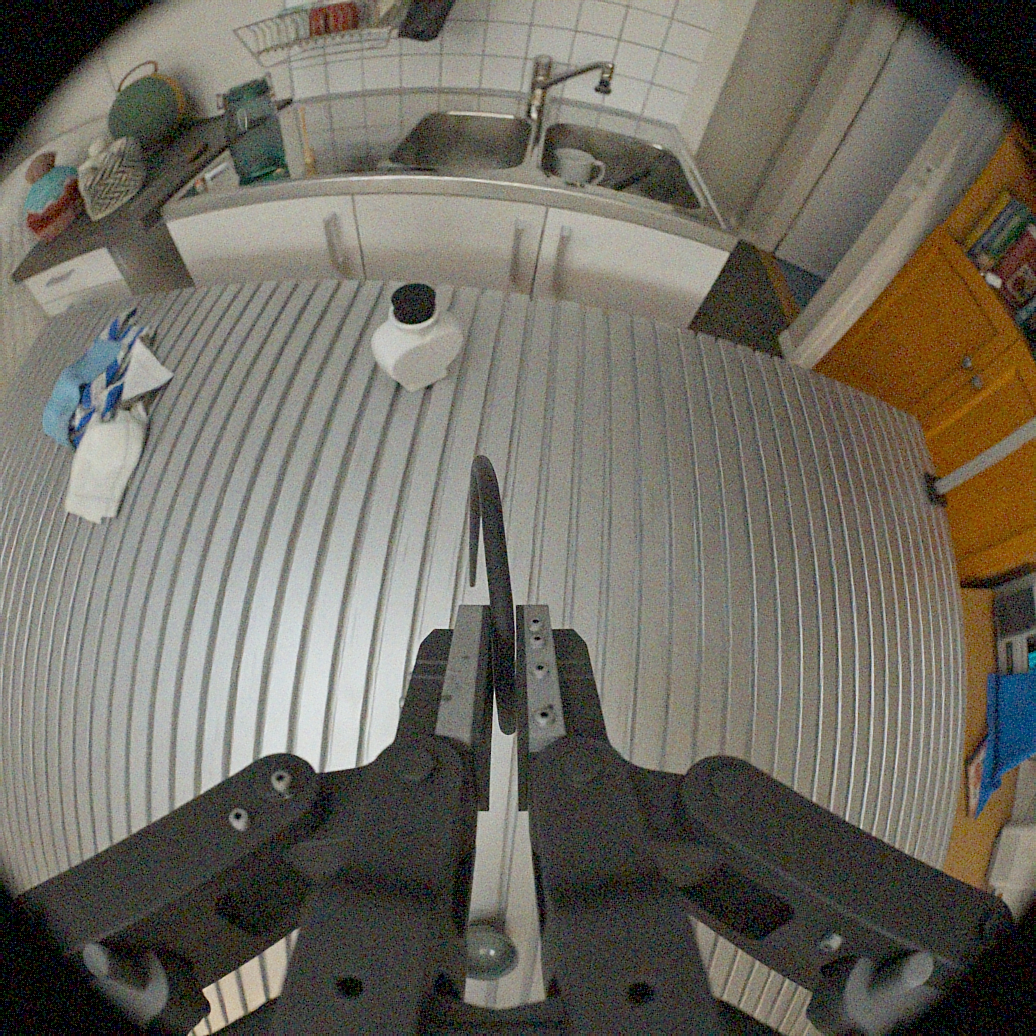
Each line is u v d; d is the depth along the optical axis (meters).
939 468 0.679
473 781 0.056
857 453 0.547
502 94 0.697
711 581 0.440
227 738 0.326
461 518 0.431
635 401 0.526
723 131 1.558
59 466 0.378
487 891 0.304
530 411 0.486
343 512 0.417
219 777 0.304
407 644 0.382
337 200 0.512
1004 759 0.365
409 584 0.401
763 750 0.379
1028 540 0.415
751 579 0.452
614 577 0.429
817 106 1.137
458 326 0.434
